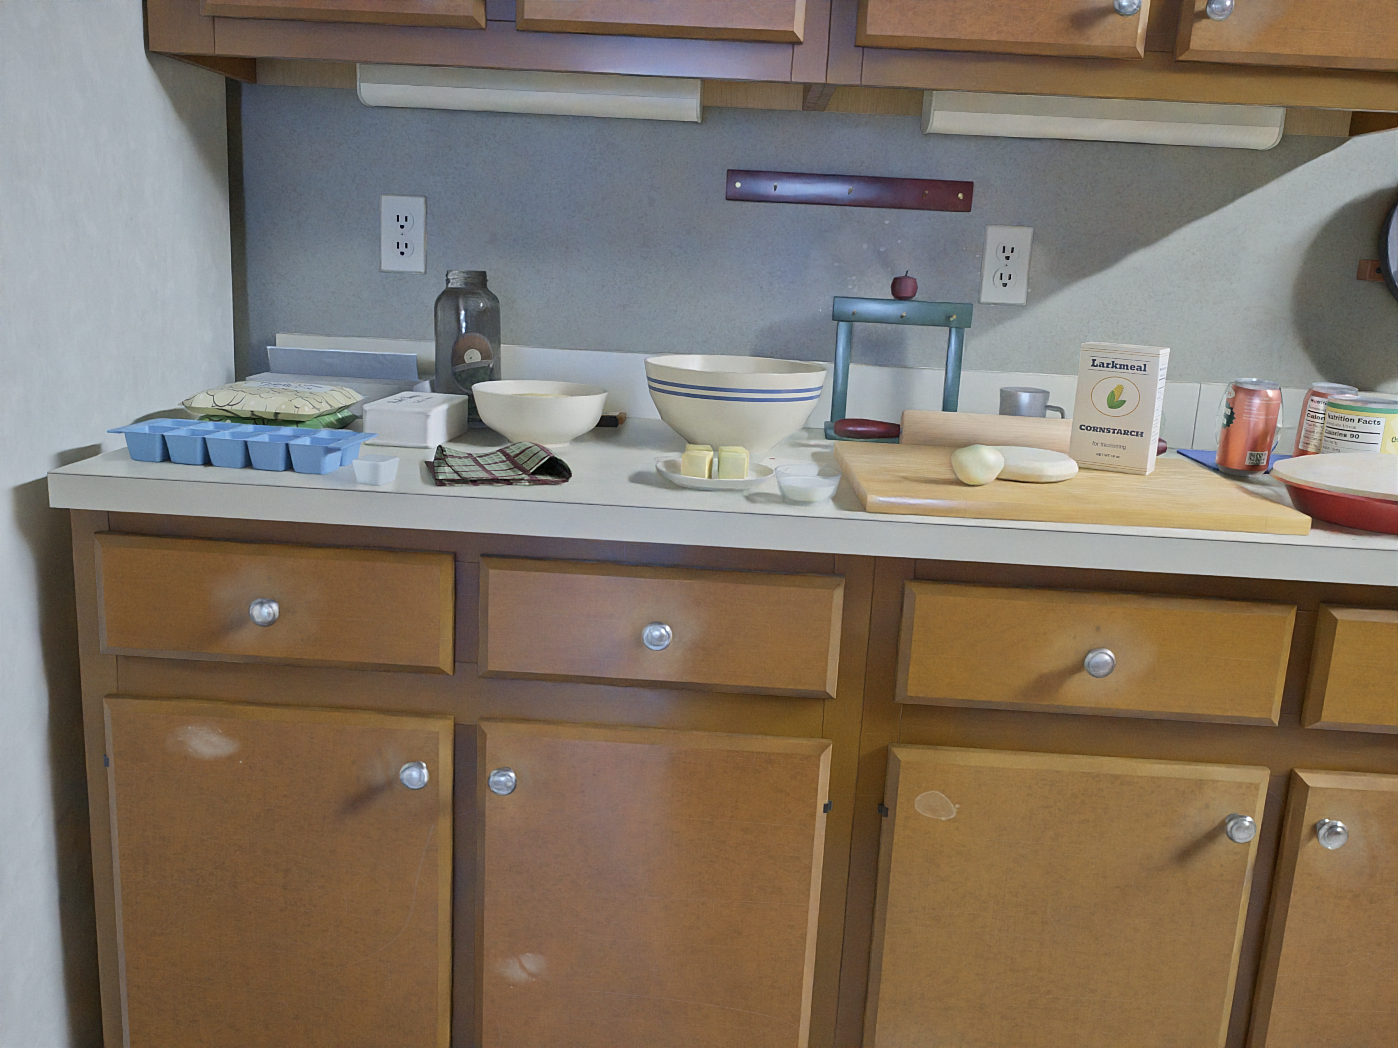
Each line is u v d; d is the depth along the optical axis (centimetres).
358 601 129.7
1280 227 178.5
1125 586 128.1
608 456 152.2
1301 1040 136.4
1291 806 131.3
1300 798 130.6
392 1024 140.5
